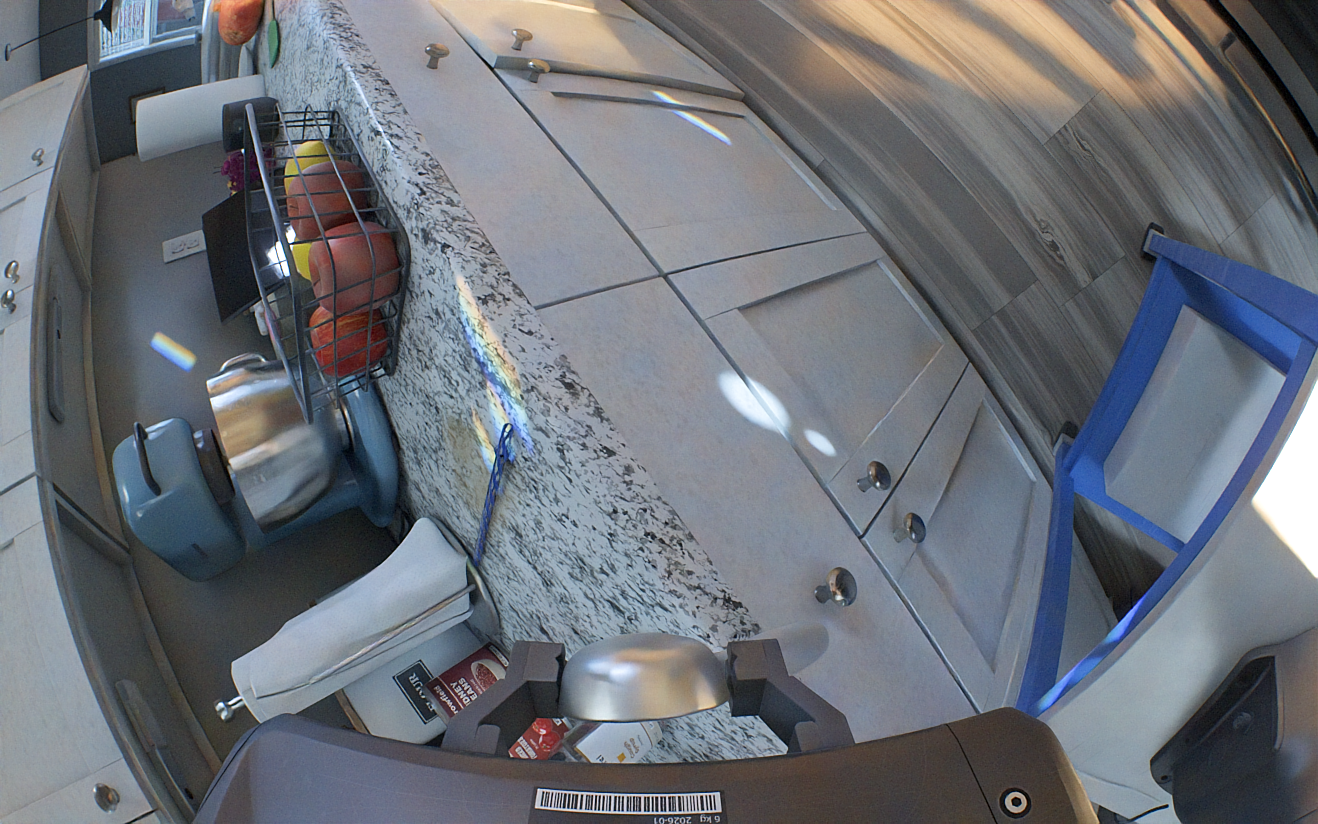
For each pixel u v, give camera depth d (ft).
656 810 0.262
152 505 1.093
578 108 1.957
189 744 1.252
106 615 1.099
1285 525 0.474
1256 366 1.182
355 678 1.344
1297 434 0.440
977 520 1.922
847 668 1.150
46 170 1.057
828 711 0.365
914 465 1.791
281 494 1.452
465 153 1.403
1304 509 0.435
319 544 2.268
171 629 1.553
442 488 1.557
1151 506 1.692
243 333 2.511
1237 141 1.372
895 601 1.365
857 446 1.694
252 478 1.346
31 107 0.963
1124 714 0.799
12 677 0.431
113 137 7.001
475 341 1.061
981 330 2.967
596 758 0.966
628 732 1.036
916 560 1.514
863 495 1.532
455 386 1.210
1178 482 1.571
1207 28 1.050
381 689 1.704
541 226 1.403
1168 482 1.609
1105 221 2.187
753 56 3.249
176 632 1.565
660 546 0.944
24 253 0.922
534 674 0.406
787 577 1.209
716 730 0.998
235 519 1.739
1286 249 1.337
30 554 0.685
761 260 1.955
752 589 1.138
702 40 3.438
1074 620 2.069
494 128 1.545
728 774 0.291
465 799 0.254
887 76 2.731
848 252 2.521
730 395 1.442
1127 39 1.622
